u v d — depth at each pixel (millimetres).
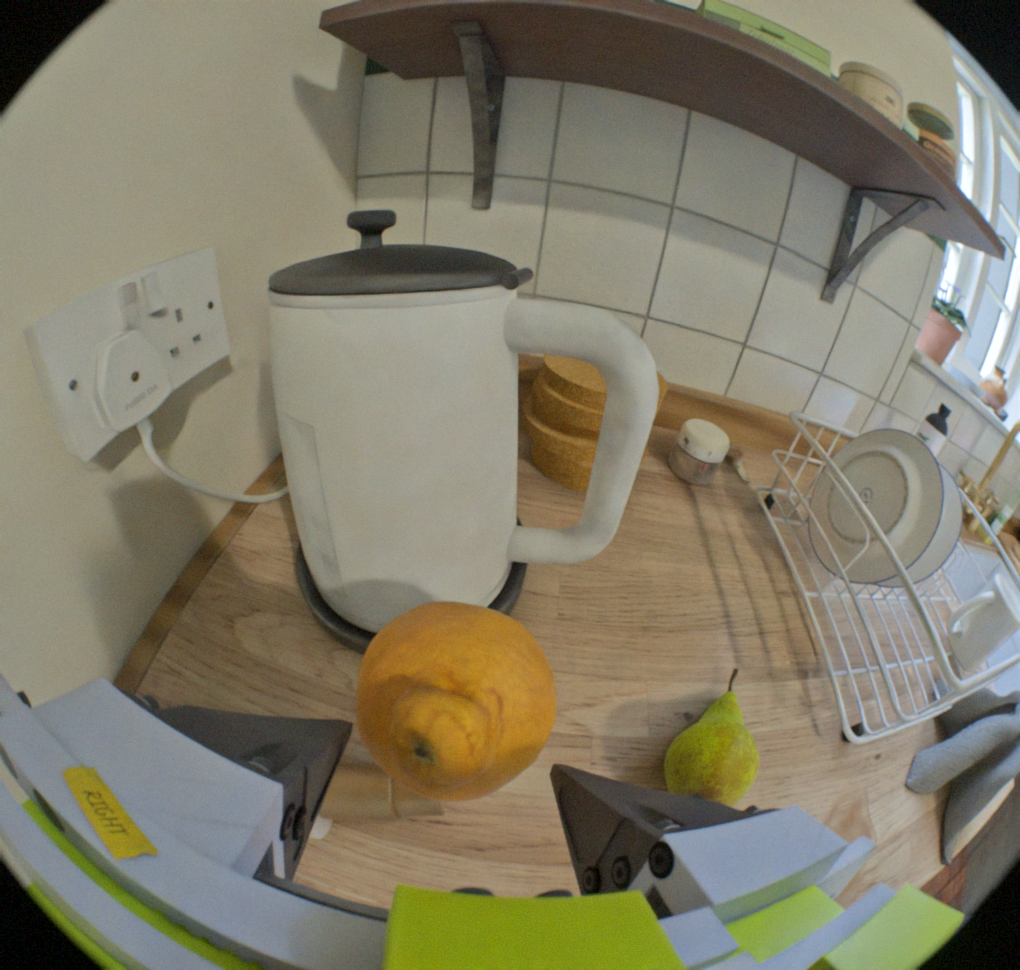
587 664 237
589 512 202
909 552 198
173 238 161
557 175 345
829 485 302
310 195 294
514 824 154
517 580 261
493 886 124
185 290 168
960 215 109
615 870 51
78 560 134
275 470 351
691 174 314
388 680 90
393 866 126
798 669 232
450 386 140
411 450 147
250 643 211
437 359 131
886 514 225
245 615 226
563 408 325
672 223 360
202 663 189
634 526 347
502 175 354
